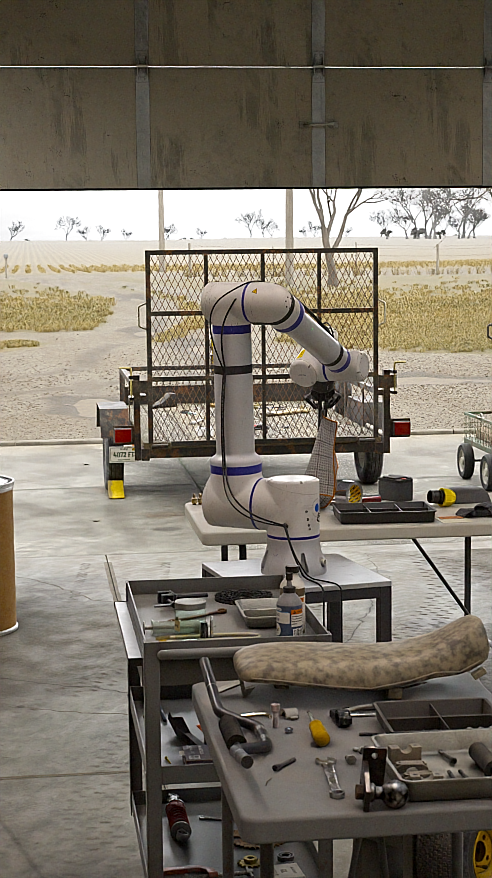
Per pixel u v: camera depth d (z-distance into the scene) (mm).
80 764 5316
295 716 3224
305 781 2855
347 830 2692
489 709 3183
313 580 4801
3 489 7037
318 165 8492
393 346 24976
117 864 4456
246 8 8337
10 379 20347
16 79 8244
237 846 4137
